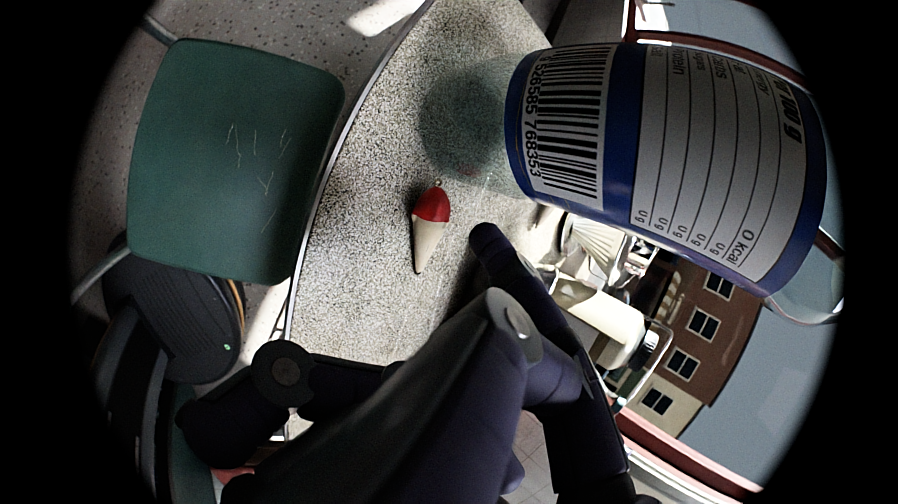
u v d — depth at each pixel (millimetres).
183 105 121
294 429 154
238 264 271
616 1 610
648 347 209
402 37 102
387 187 141
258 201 267
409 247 169
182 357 314
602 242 264
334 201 123
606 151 55
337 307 148
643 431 423
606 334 239
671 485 199
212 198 212
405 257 170
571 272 419
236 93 178
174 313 293
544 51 67
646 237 65
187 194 178
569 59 56
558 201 90
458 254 203
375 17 535
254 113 211
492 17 124
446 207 144
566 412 51
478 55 136
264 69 189
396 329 191
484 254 110
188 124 142
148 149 98
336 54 539
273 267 315
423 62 117
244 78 175
